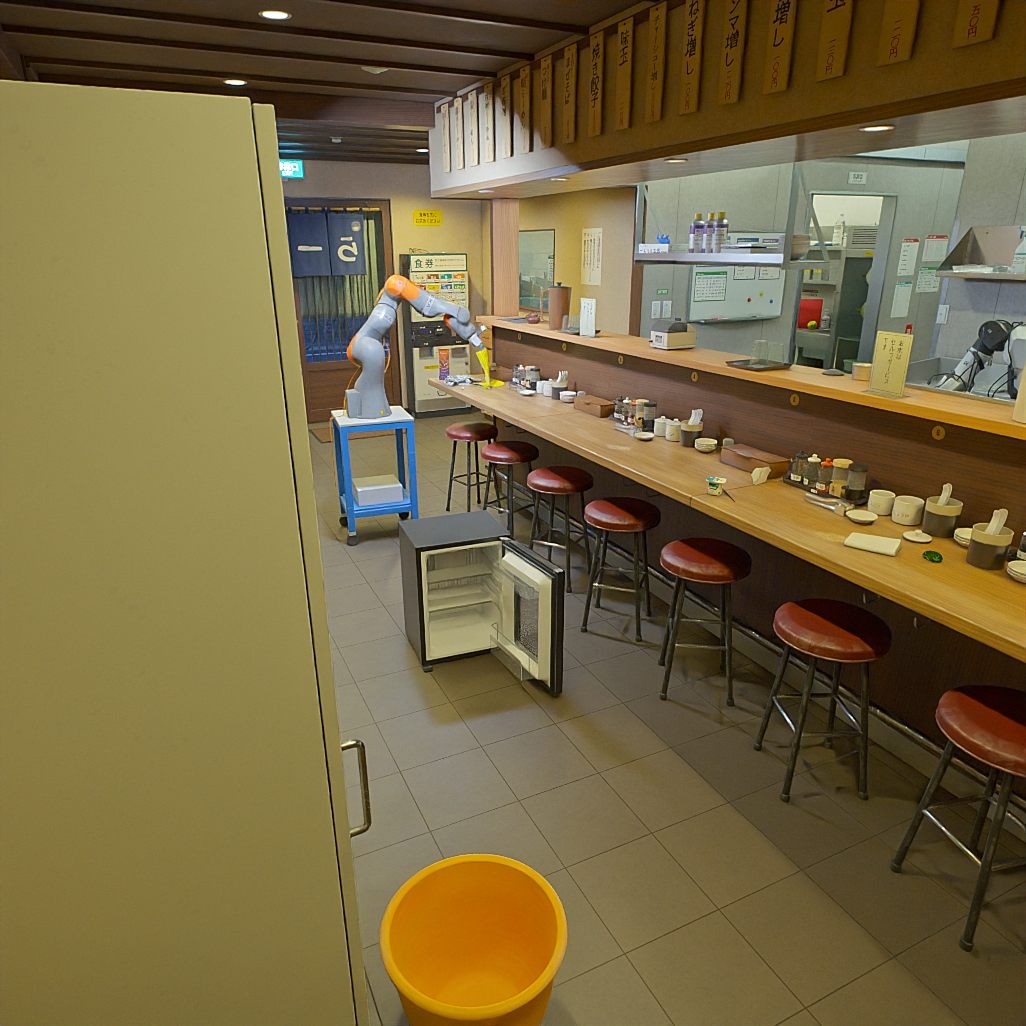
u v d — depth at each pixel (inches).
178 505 28.01
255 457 28.69
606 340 142.16
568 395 155.75
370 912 76.86
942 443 86.96
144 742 30.36
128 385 26.00
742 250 119.23
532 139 130.49
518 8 101.22
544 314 259.41
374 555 165.68
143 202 24.50
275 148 25.75
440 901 68.09
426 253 284.20
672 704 111.23
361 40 113.44
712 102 90.05
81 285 24.47
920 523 88.25
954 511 82.31
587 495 164.30
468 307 302.95
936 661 92.09
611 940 73.57
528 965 67.46
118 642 28.64
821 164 219.81
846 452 99.53
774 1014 66.39
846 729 105.22
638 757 99.79
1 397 24.49
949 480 86.89
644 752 100.77
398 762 99.17
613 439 127.36
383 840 86.17
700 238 130.19
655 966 70.89
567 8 101.37
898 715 98.49
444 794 93.32
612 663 122.25
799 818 89.00
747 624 116.39
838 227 295.62
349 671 120.51
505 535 118.78
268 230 26.47
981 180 177.77
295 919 36.60
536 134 128.98
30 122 22.59
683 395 128.74
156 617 28.97
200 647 30.13
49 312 24.32
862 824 88.01
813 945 72.89
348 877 37.33
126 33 111.62
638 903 77.68
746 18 82.69
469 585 130.69
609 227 215.86
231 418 27.85
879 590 73.60
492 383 177.16
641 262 146.02
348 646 128.04
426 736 104.39
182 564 28.77
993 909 76.68
